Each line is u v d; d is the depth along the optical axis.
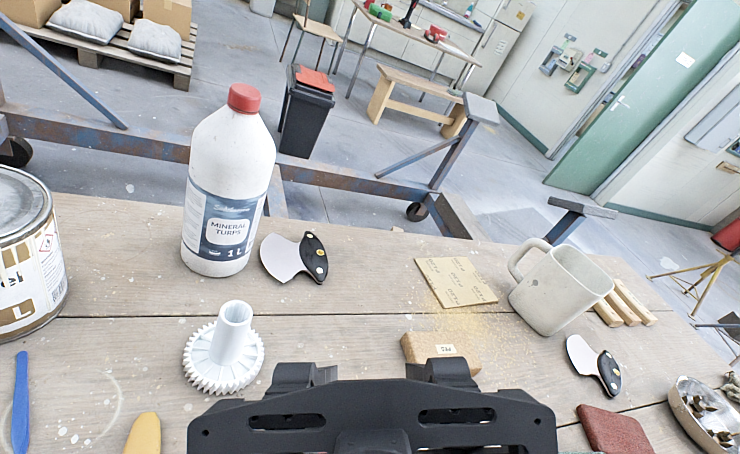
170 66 2.348
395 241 0.697
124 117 1.973
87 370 0.344
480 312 0.644
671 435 0.601
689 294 3.347
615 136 3.763
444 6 5.394
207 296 0.452
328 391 0.147
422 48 5.160
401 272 0.635
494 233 2.697
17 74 1.884
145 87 2.275
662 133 3.765
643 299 0.944
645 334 0.813
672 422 0.626
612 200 4.195
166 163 1.836
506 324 0.644
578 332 0.714
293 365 0.191
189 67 2.482
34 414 0.306
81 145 1.444
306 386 0.179
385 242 0.681
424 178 2.919
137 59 2.245
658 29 3.929
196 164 0.376
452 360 0.191
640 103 3.527
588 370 0.621
